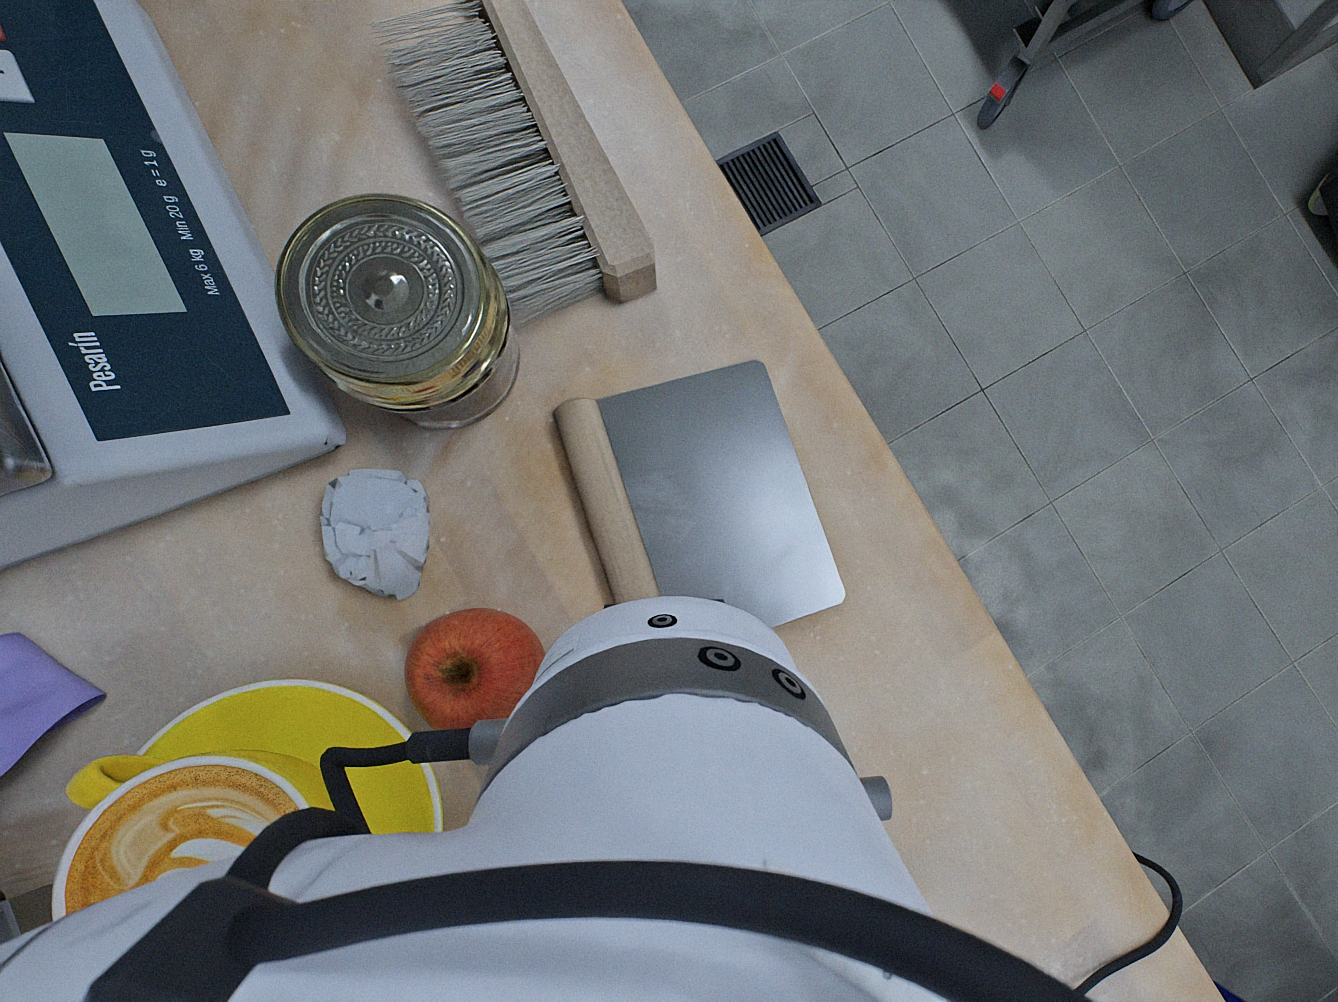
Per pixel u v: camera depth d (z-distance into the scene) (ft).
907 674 1.102
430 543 1.041
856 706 1.088
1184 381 4.522
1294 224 4.723
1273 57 4.610
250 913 0.180
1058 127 4.604
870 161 4.431
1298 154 4.777
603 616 0.519
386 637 1.020
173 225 0.918
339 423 0.984
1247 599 4.416
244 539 1.012
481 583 1.043
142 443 0.838
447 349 0.836
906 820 1.079
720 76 4.373
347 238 0.839
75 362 0.828
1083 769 4.184
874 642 1.101
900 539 1.123
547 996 0.171
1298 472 4.545
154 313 0.880
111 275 0.869
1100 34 4.708
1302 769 4.340
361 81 1.100
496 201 1.008
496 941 0.186
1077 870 1.101
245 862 0.210
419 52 1.064
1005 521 4.287
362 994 0.170
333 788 0.447
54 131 0.885
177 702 0.981
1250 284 4.645
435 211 0.849
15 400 0.759
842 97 4.453
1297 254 4.703
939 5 4.593
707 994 0.174
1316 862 4.288
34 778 0.955
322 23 1.102
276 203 1.066
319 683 0.942
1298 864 4.274
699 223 1.139
